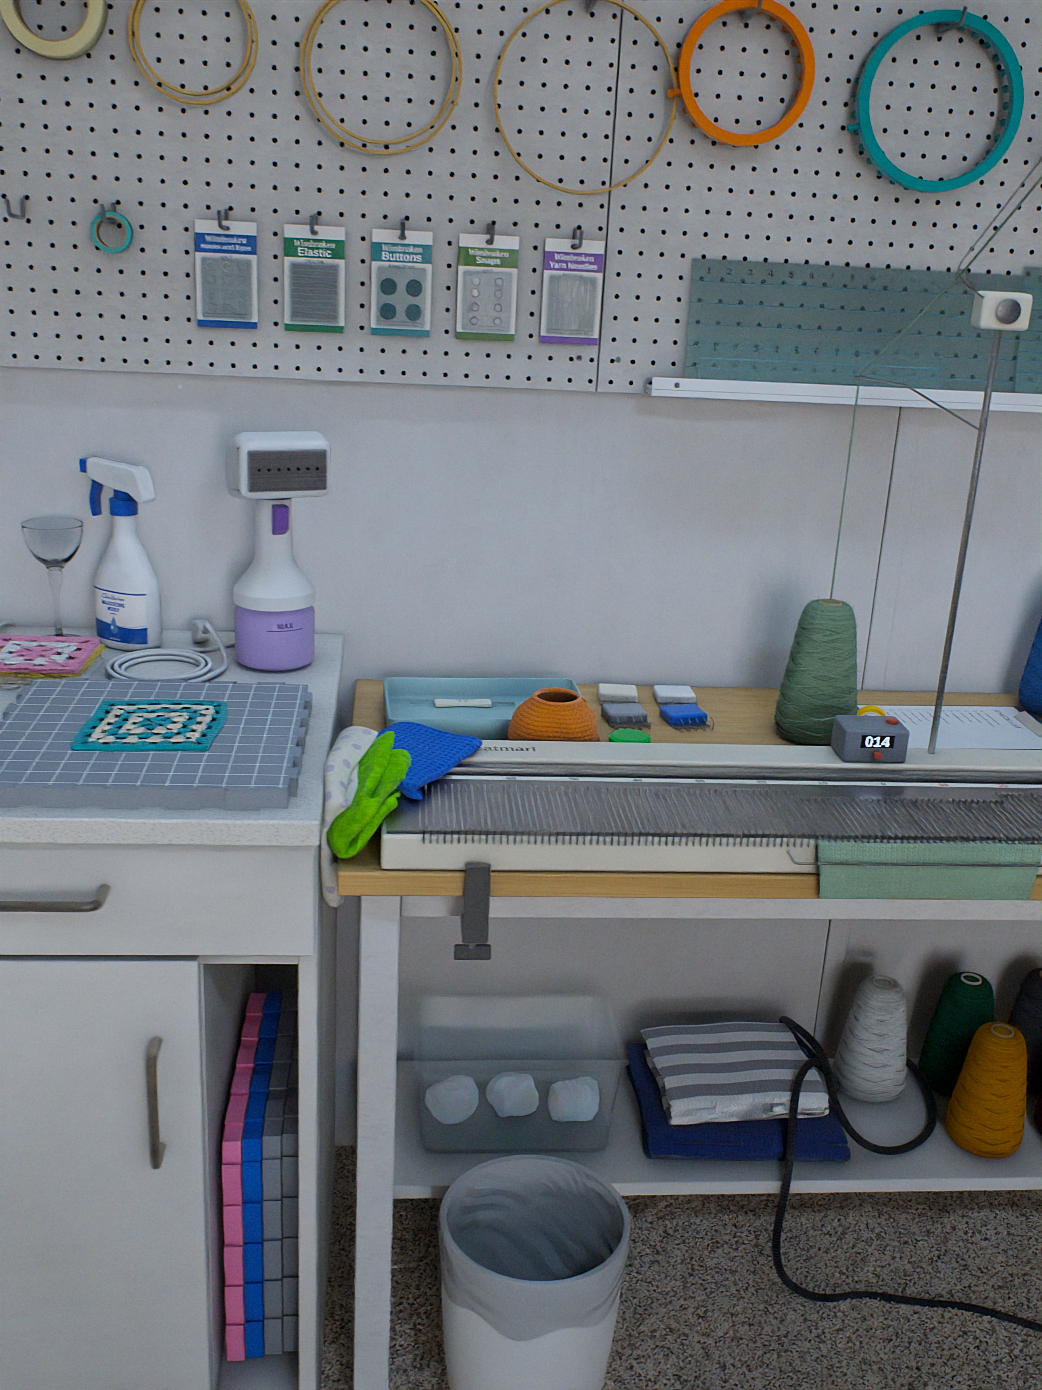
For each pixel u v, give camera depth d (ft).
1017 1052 5.885
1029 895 4.393
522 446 5.736
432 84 5.190
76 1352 4.724
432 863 4.246
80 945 4.221
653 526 5.896
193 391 5.551
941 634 6.171
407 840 4.213
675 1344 5.697
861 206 5.468
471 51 5.165
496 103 5.099
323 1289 5.473
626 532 5.894
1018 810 4.608
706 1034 6.290
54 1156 4.460
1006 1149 5.959
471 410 5.669
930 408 5.829
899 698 6.069
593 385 5.610
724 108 5.305
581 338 5.515
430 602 5.922
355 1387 5.212
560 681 5.771
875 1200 6.634
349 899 6.354
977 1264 6.253
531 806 4.429
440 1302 5.870
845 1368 5.611
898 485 5.912
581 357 5.566
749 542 5.955
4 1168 4.459
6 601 5.766
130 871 4.155
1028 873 4.365
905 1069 6.343
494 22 5.139
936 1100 6.393
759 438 5.809
